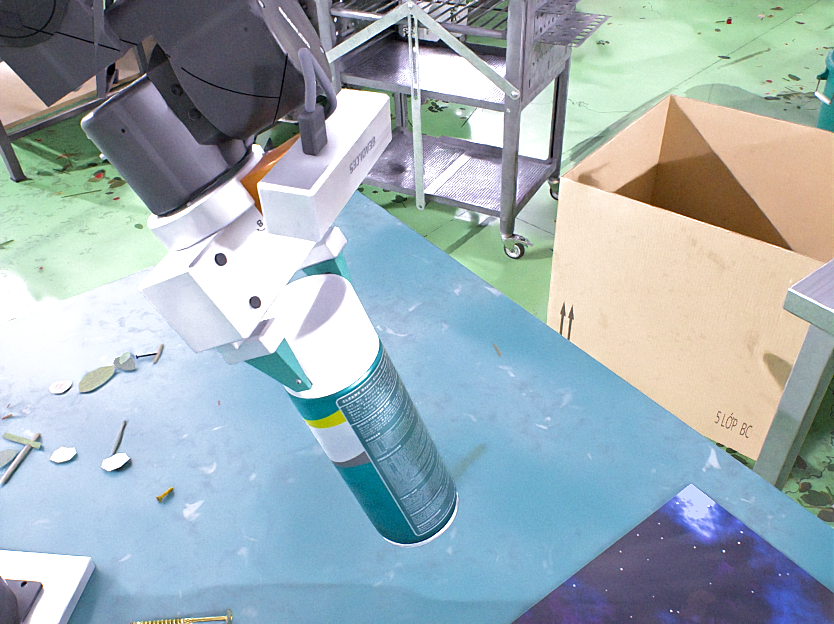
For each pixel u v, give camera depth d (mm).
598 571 661
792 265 1414
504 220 2302
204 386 871
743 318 1544
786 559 663
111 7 312
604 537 691
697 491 723
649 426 794
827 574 654
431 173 2565
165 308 344
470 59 2032
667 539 683
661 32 3939
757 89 3322
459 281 1010
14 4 287
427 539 480
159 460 786
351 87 2949
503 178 2214
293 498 741
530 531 699
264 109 318
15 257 2518
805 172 1857
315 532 709
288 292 415
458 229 2538
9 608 627
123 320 974
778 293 1463
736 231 2060
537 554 680
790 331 1489
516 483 743
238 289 341
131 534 716
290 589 664
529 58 2016
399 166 2615
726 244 1481
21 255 2526
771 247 1423
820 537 682
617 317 1767
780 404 1060
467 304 970
